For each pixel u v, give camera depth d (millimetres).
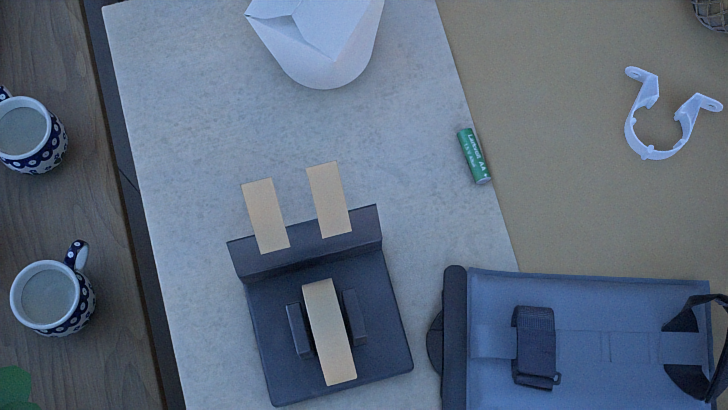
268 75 859
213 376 789
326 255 763
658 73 859
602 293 786
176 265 814
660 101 851
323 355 698
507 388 767
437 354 783
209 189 831
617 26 871
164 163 838
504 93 854
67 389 1180
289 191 831
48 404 1175
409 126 846
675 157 838
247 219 824
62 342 1195
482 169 821
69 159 1258
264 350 775
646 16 873
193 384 788
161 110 851
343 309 784
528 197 829
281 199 829
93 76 1289
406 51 865
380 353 774
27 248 1227
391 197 829
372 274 791
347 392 786
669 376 764
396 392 786
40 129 1258
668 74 858
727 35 868
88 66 1292
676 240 819
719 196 829
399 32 870
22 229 1233
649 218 824
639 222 823
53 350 1193
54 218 1237
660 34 869
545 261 814
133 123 847
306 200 829
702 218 824
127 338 1197
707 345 791
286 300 786
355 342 747
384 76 859
